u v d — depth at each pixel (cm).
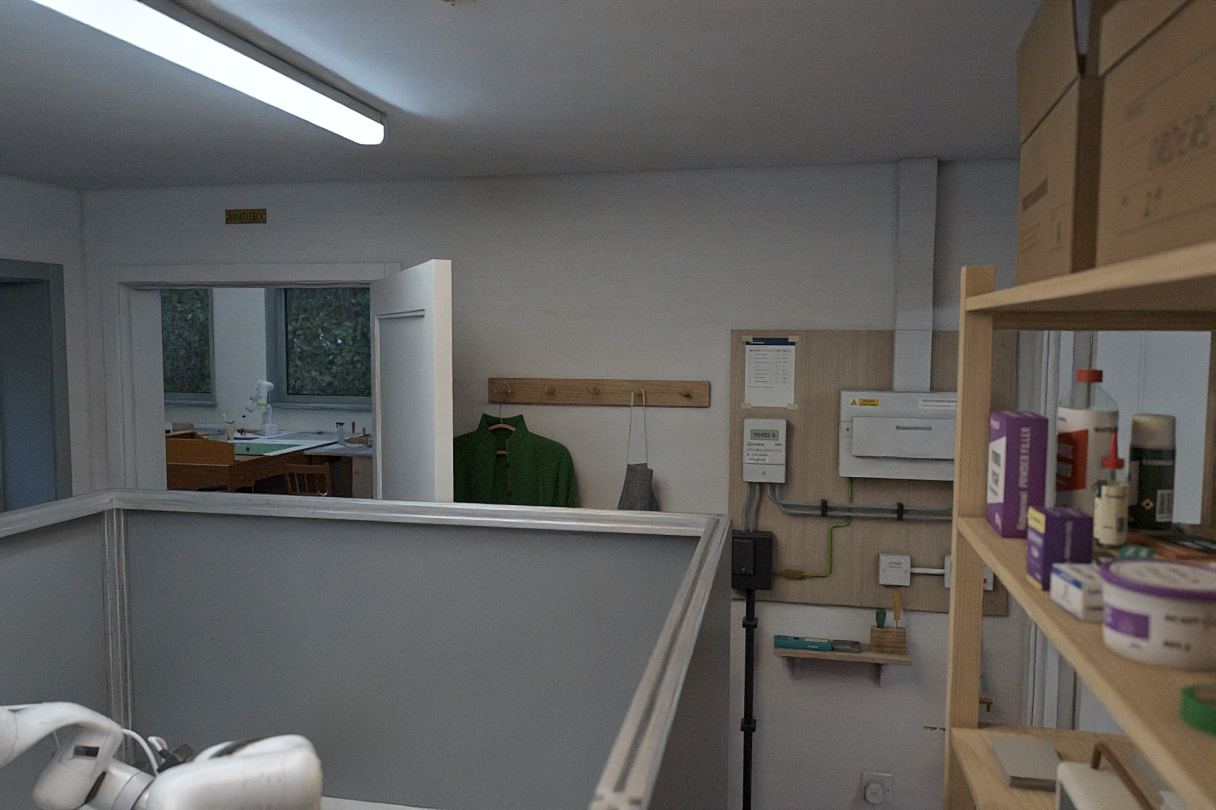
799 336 267.0
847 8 137.5
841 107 197.1
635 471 272.5
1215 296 84.8
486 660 199.0
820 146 237.7
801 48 156.8
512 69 170.2
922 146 237.0
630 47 156.8
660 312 276.9
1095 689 74.1
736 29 147.3
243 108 200.9
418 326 223.4
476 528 197.1
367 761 206.5
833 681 274.3
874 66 167.0
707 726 130.4
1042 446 121.8
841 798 276.5
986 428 136.7
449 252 289.6
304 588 206.3
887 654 262.1
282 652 208.6
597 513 187.5
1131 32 79.7
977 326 135.9
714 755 146.6
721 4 136.2
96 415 321.8
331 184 296.3
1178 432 232.7
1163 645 75.5
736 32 148.7
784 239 267.6
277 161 262.7
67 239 311.1
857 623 271.5
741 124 213.5
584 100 192.4
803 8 137.6
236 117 209.3
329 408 863.6
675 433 278.7
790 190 266.1
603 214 278.3
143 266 311.5
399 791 205.5
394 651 203.1
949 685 141.6
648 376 279.2
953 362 258.6
